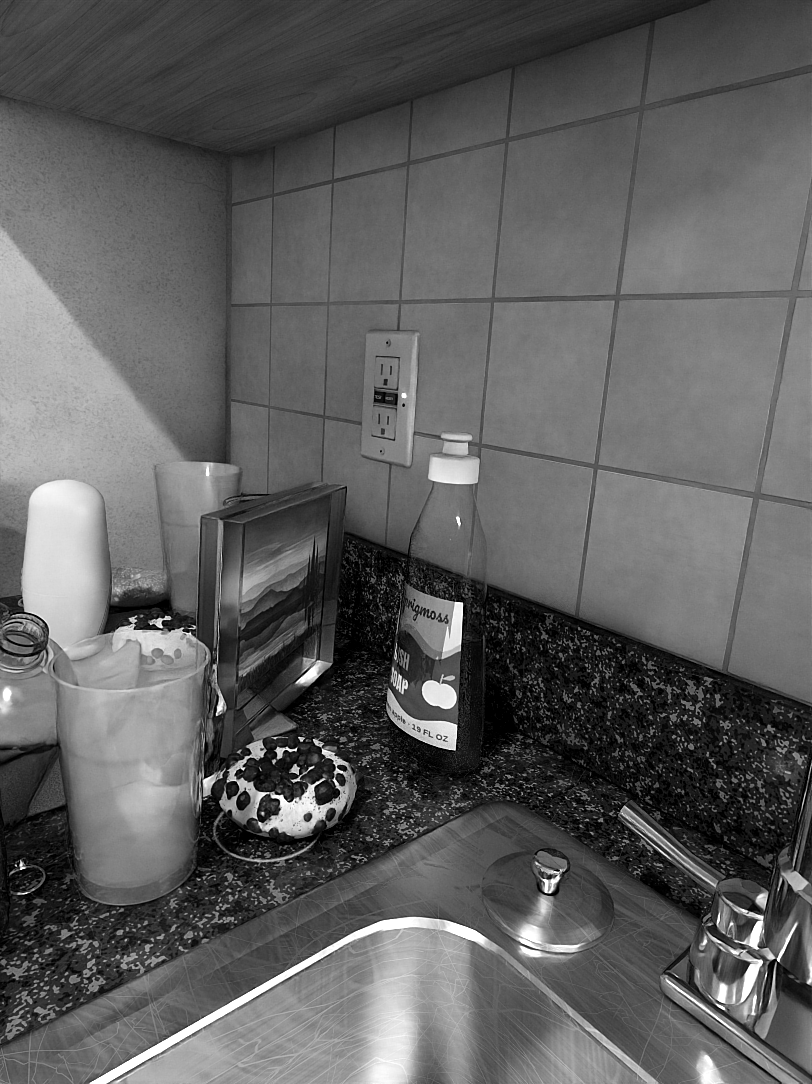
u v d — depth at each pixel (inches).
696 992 12.11
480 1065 13.78
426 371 23.51
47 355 29.58
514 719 21.55
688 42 15.96
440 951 13.99
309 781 16.17
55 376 29.95
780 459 15.44
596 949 13.51
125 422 32.23
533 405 20.33
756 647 16.27
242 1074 12.17
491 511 21.99
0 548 30.05
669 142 16.53
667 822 17.68
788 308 14.99
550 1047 12.49
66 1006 11.73
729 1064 11.42
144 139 30.15
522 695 21.20
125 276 30.86
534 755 20.32
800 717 15.24
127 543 33.52
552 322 19.53
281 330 29.87
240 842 15.91
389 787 18.33
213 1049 11.69
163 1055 11.08
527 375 20.37
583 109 18.12
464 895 14.65
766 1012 11.79
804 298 14.74
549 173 19.09
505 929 13.69
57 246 28.94
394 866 15.29
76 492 22.96
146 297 31.62
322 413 28.27
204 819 16.60
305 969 12.76
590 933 13.60
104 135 29.15
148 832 16.02
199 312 33.31
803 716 15.20
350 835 16.39
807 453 15.02
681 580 17.48
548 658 20.29
